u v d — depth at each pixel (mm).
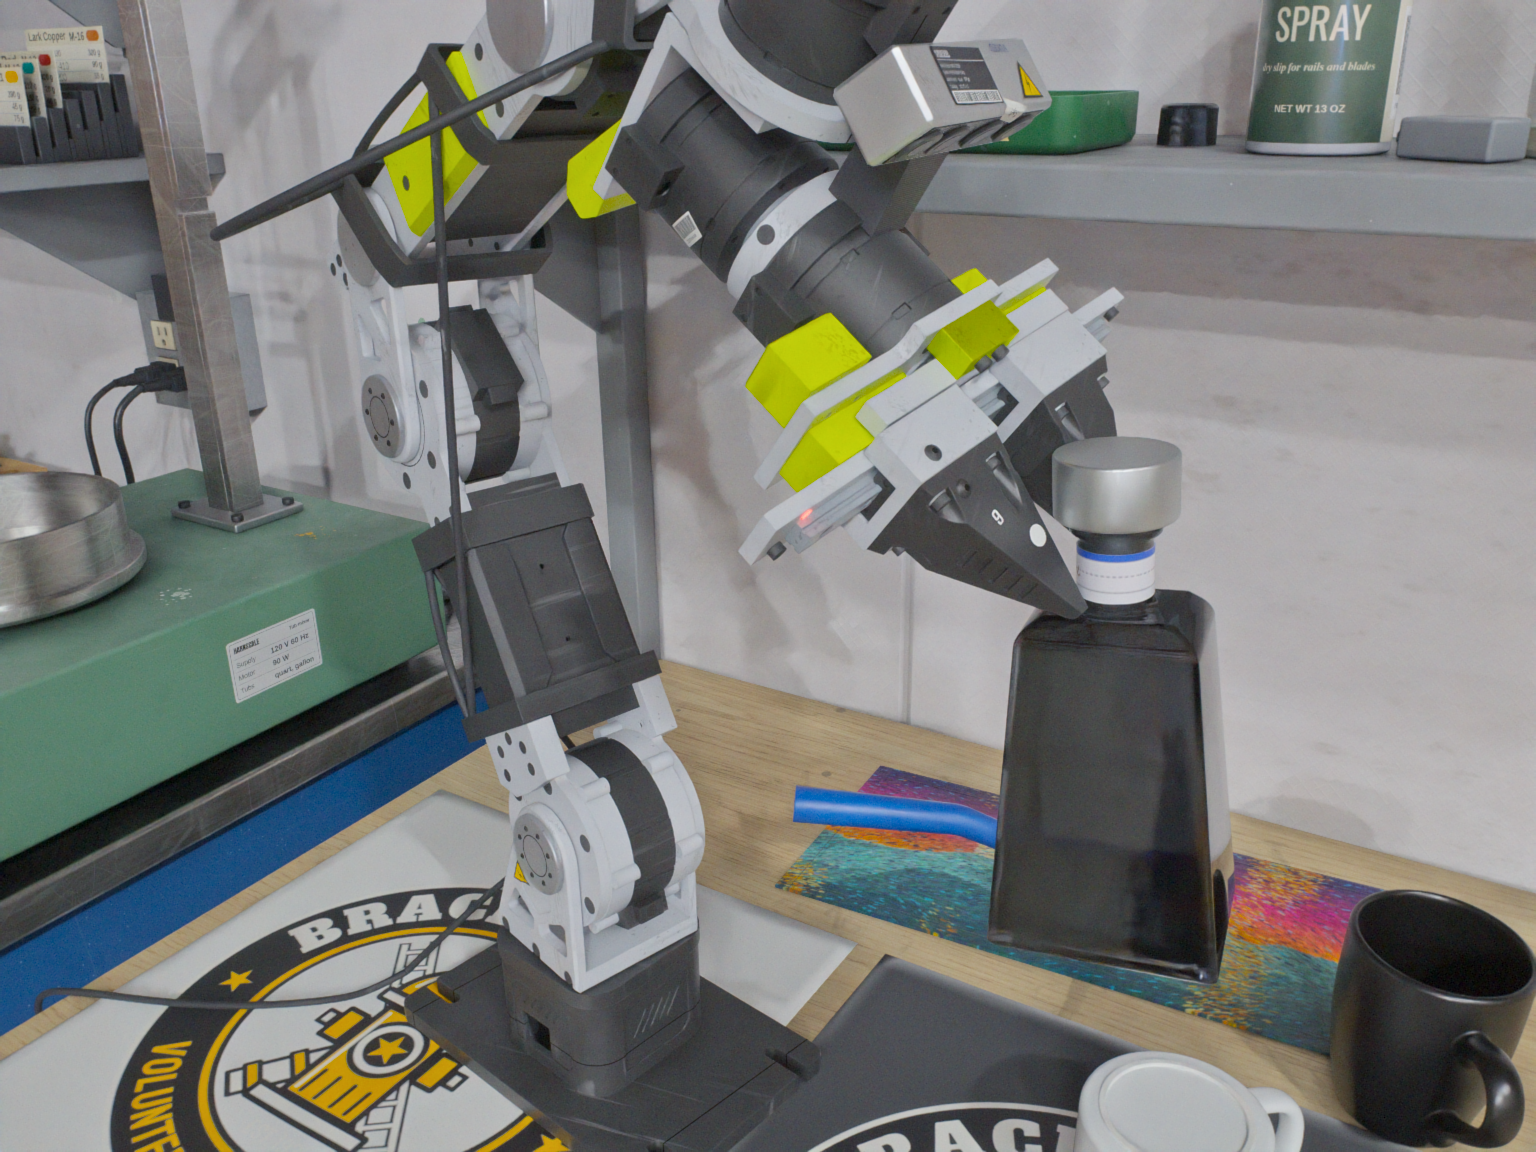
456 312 627
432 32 1104
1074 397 439
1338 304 793
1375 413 802
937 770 986
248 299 1344
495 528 620
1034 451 443
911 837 897
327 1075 695
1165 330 854
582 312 1031
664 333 1075
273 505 1124
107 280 1339
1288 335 815
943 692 1041
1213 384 849
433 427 615
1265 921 804
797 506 375
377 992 757
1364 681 858
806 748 1021
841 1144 646
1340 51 583
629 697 645
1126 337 870
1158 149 670
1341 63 585
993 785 964
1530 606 790
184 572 999
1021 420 439
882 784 964
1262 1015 725
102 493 1010
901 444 390
